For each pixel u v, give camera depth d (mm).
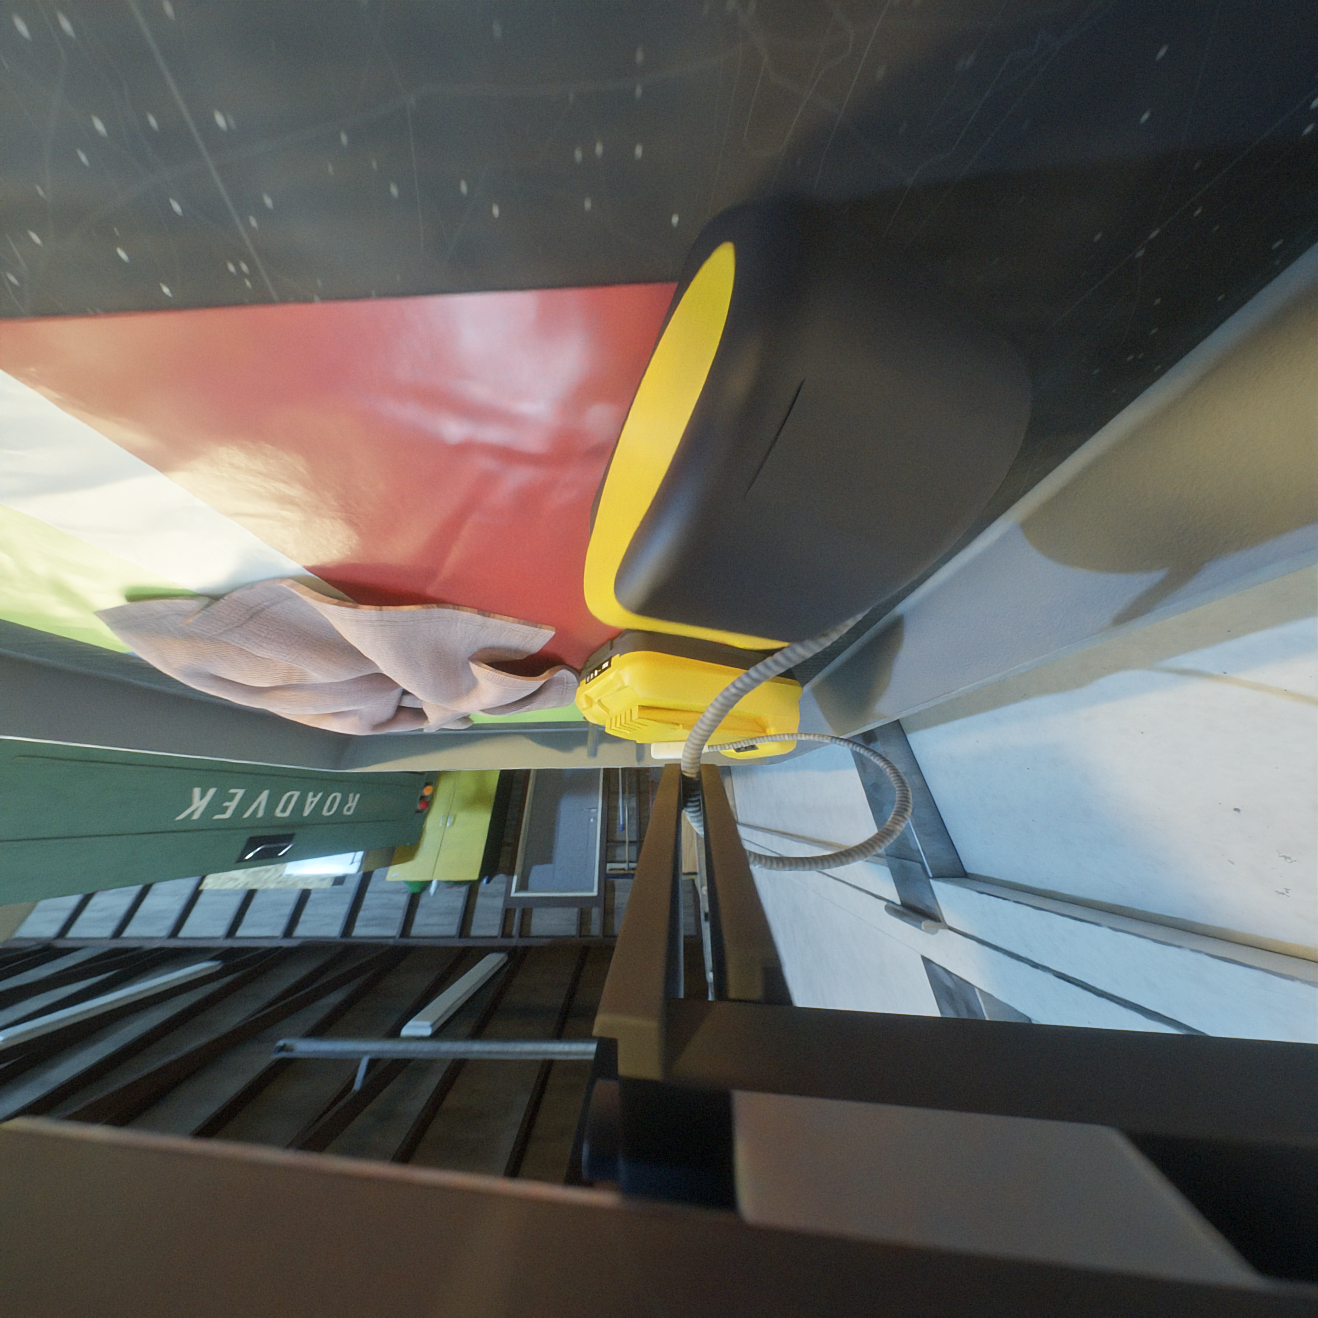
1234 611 167
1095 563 97
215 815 1132
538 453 94
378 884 4123
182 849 1051
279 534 120
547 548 128
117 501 107
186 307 66
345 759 420
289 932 3893
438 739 433
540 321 68
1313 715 148
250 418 85
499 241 59
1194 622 180
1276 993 141
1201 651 178
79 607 161
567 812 4485
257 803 1250
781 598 54
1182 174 54
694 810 97
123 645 198
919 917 318
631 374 77
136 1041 2706
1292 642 152
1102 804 221
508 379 78
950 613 146
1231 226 59
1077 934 209
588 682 205
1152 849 199
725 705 82
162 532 119
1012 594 120
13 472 97
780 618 60
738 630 65
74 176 53
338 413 84
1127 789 209
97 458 94
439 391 80
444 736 434
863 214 57
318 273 62
